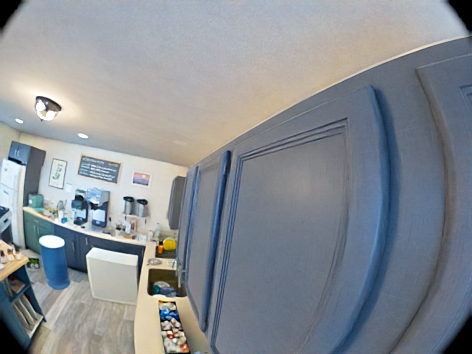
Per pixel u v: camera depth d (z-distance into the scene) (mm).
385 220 91
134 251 2074
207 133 1260
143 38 352
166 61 489
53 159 1798
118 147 2139
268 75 535
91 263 1312
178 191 2051
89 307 953
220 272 338
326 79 472
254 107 793
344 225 127
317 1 186
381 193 97
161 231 2851
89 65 411
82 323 627
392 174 101
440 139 50
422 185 70
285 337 135
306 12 232
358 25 201
